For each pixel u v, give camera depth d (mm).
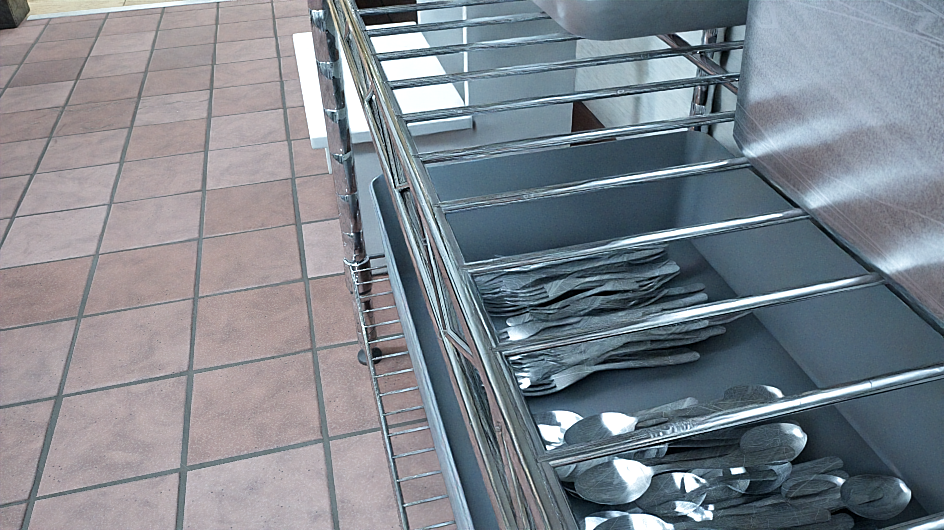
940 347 549
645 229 884
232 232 1207
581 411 663
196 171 1375
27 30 2056
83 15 2154
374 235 1062
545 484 107
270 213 1251
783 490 565
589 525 542
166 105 1621
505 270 152
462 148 191
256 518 768
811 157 154
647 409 641
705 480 563
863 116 137
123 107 1616
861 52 134
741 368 703
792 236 700
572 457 111
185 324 1021
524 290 736
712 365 707
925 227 127
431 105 992
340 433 860
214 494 793
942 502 561
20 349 985
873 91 133
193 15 2131
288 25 2043
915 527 100
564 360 681
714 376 695
